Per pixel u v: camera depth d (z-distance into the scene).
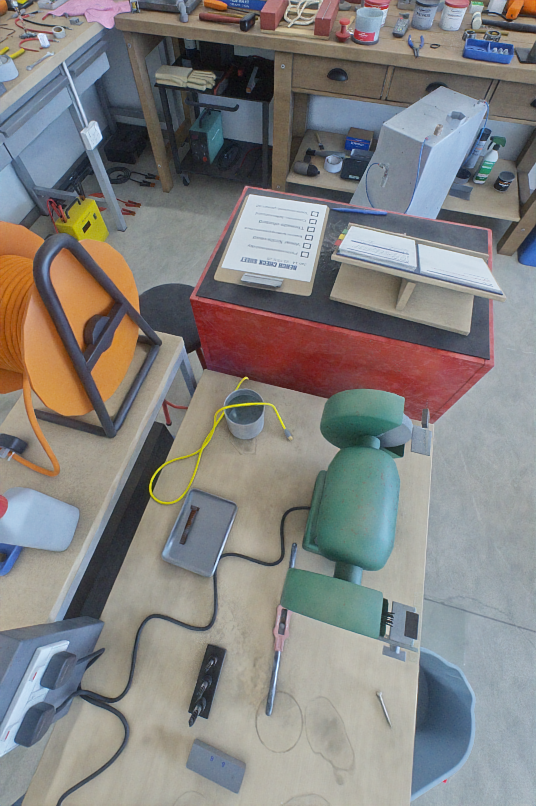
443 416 1.754
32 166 2.279
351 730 0.601
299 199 0.956
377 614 0.467
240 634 0.662
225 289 0.806
